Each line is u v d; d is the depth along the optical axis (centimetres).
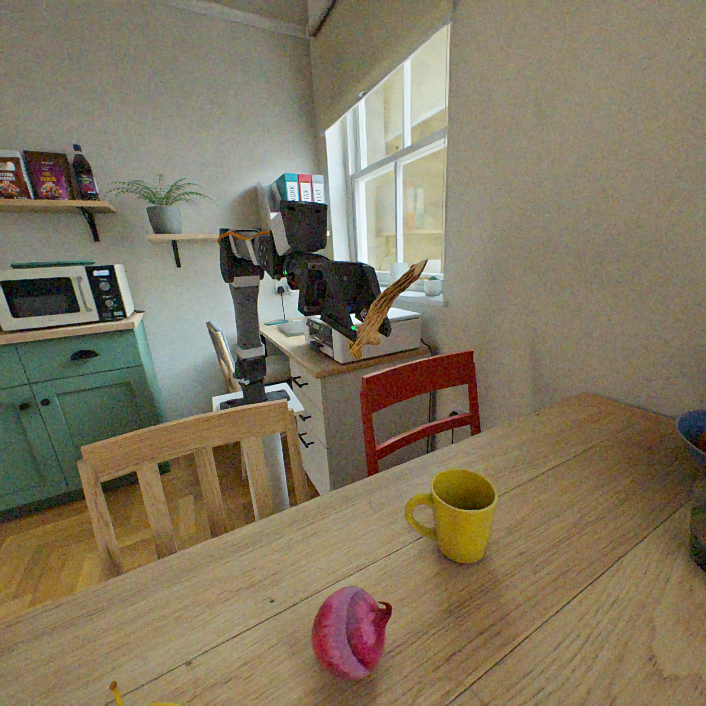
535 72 91.3
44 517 160.3
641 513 50.4
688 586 39.5
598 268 86.4
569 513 51.1
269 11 189.9
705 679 31.1
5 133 153.8
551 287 98.2
